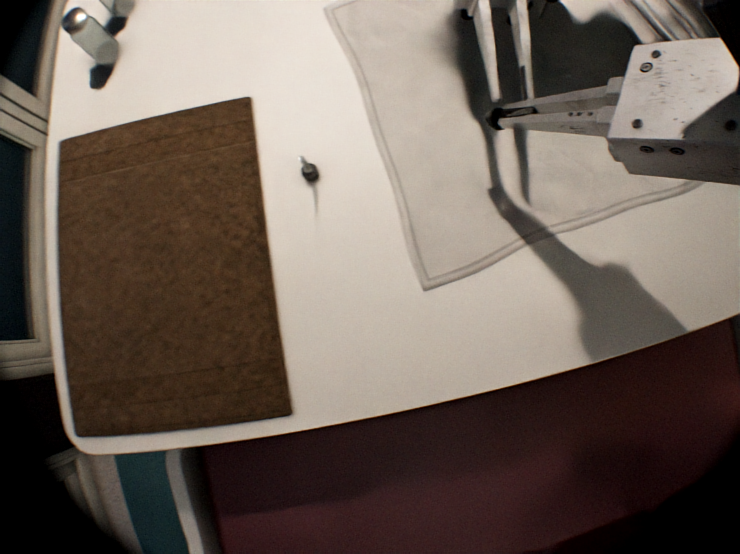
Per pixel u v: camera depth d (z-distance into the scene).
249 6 0.477
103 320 0.394
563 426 0.628
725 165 0.186
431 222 0.417
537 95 0.447
